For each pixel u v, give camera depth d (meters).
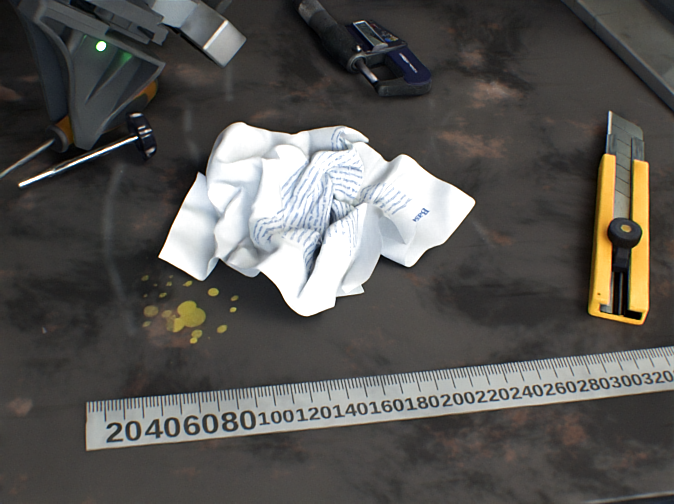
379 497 0.528
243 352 0.589
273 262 0.589
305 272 0.612
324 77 0.781
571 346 0.610
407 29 0.836
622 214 0.679
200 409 0.557
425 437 0.557
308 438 0.551
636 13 0.854
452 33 0.837
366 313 0.616
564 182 0.715
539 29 0.852
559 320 0.624
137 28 0.658
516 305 0.630
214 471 0.532
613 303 0.629
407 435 0.557
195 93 0.755
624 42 0.821
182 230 0.640
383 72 0.791
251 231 0.628
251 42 0.806
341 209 0.645
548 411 0.575
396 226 0.645
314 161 0.646
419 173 0.693
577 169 0.726
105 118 0.677
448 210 0.669
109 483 0.522
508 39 0.837
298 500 0.523
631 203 0.686
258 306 0.614
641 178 0.700
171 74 0.770
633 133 0.742
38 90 0.745
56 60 0.677
